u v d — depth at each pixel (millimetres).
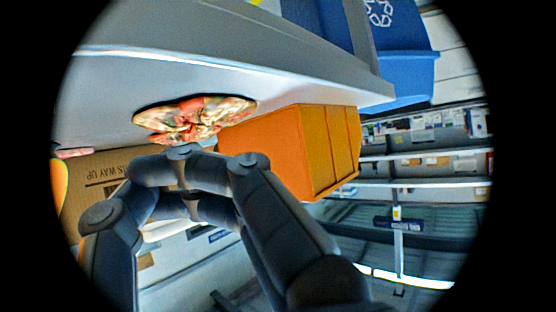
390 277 2454
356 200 2688
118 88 95
